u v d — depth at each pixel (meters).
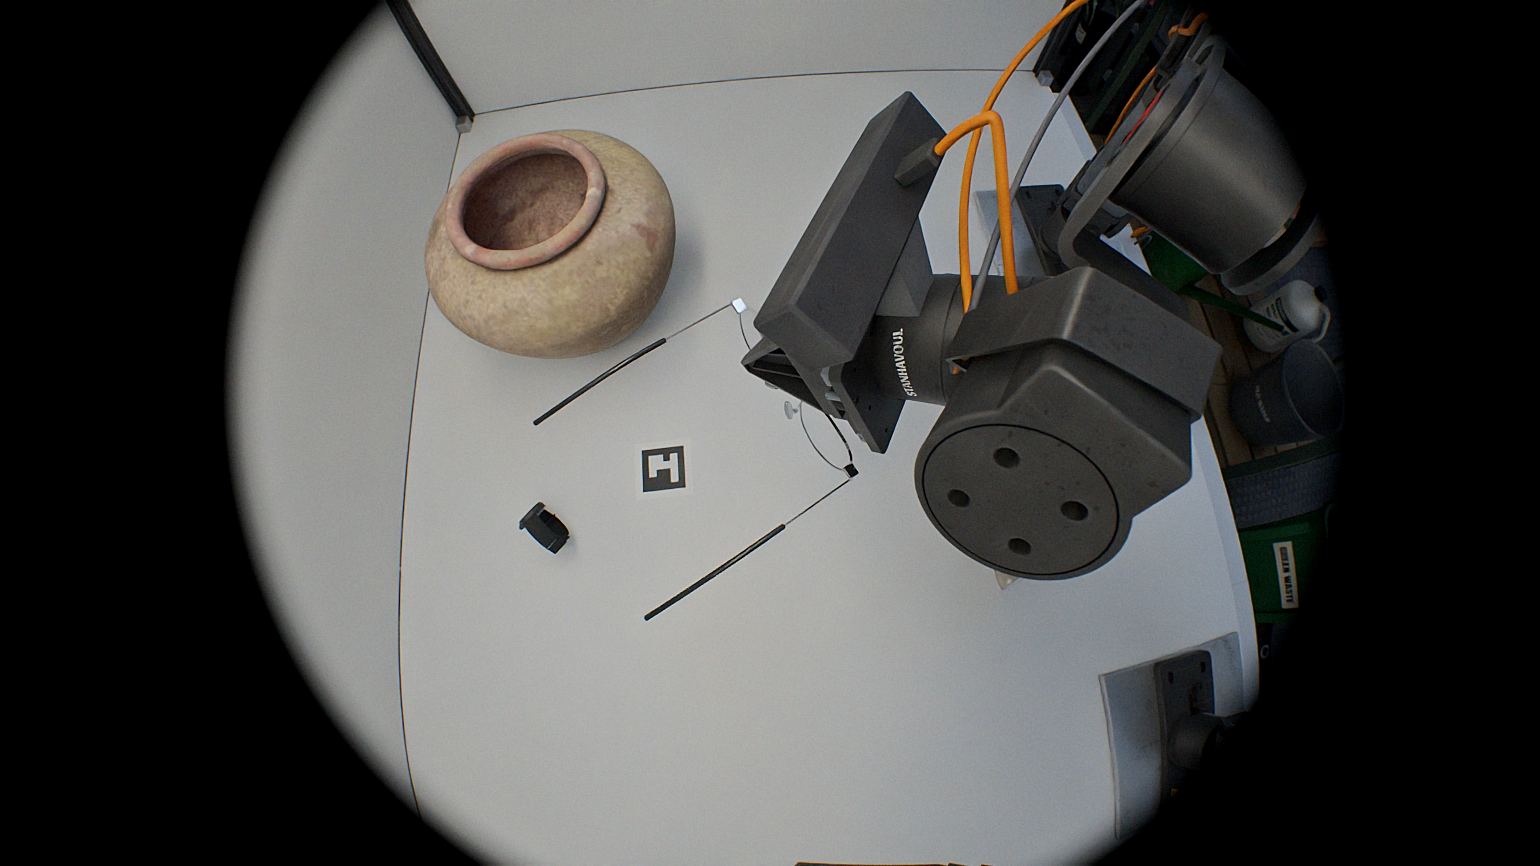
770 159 0.685
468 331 0.431
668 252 0.471
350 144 0.463
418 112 0.592
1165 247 1.335
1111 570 0.514
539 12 0.584
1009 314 0.145
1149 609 0.500
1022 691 0.475
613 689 0.470
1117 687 0.466
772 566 0.513
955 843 0.426
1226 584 0.507
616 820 0.429
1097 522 0.122
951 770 0.450
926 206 0.663
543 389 0.570
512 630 0.485
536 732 0.454
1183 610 0.499
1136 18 1.192
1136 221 1.485
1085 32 1.476
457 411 0.560
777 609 0.499
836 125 0.708
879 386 0.232
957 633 0.493
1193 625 0.493
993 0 0.640
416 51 0.572
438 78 0.625
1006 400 0.121
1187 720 0.434
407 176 0.572
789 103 0.721
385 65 0.512
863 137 0.205
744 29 0.657
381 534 0.480
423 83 0.600
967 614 0.500
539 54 0.642
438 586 0.496
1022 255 0.631
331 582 0.398
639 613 0.495
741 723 0.463
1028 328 0.130
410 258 0.575
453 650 0.476
